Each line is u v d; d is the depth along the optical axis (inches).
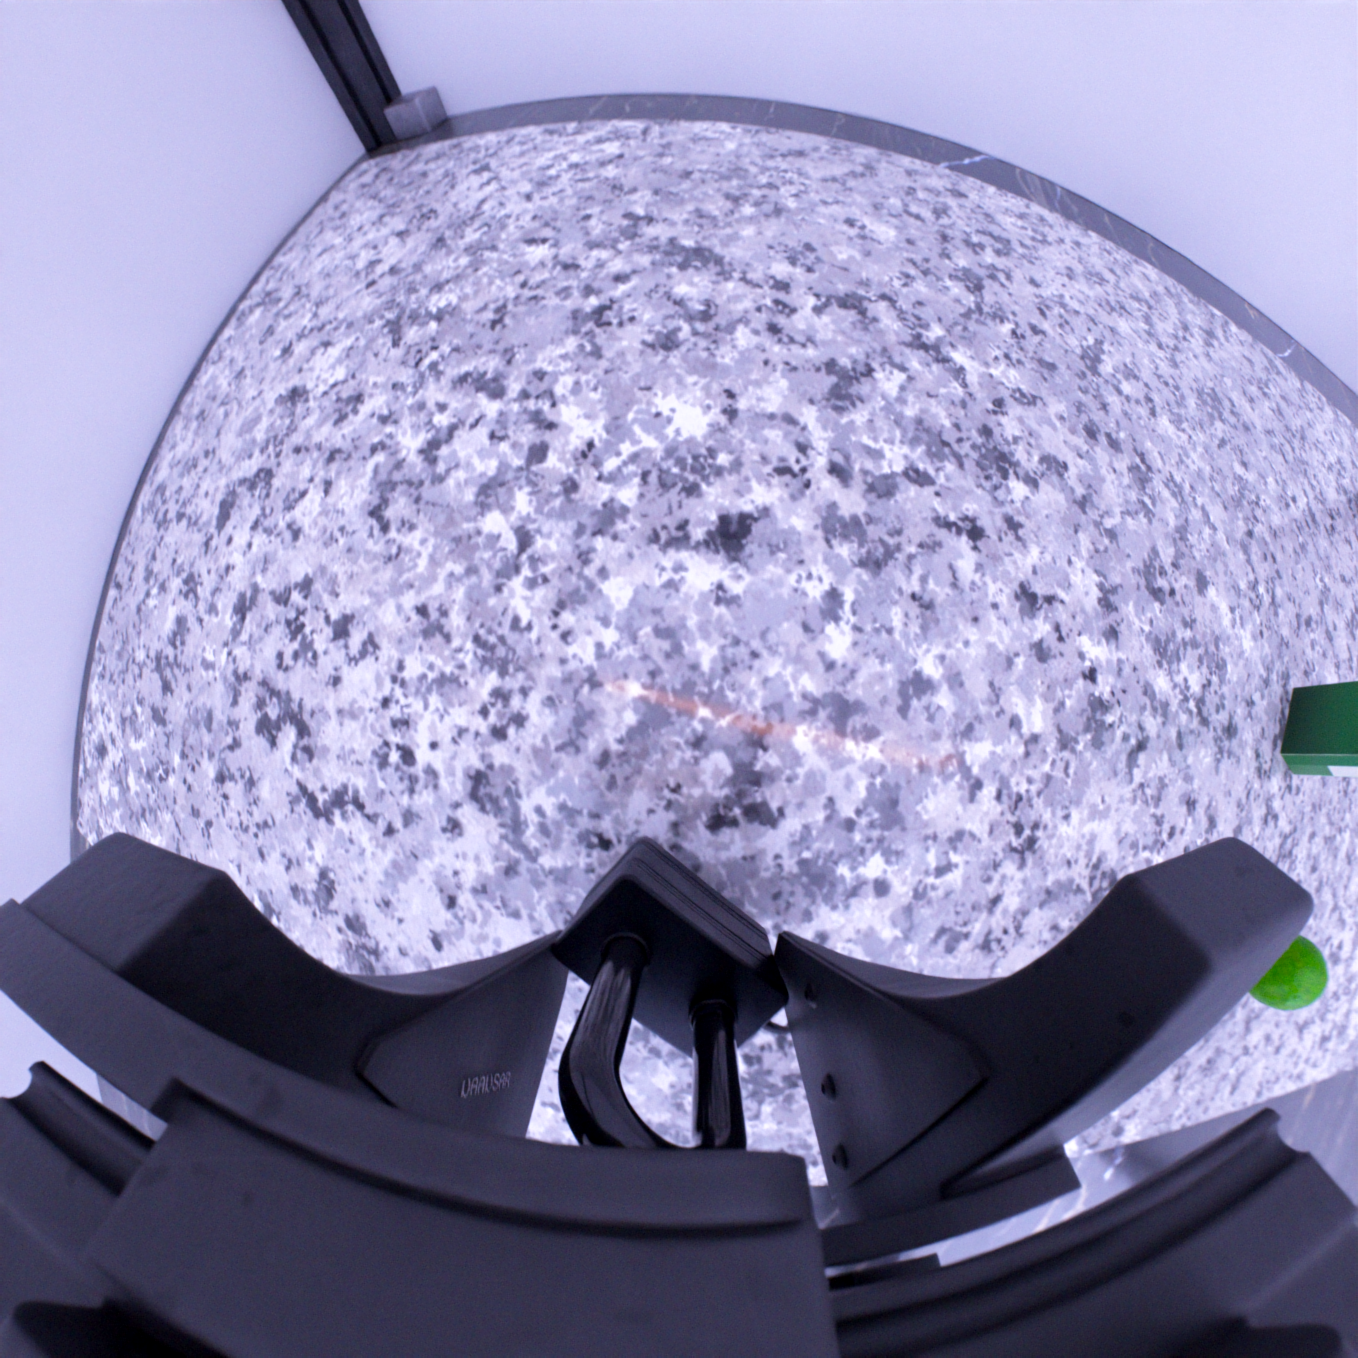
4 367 3.29
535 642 6.26
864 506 6.27
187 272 6.53
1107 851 5.28
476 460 6.73
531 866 5.84
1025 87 5.27
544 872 5.82
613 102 8.74
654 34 6.66
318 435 7.12
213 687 6.55
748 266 7.07
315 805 6.12
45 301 3.52
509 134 8.63
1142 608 5.77
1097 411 6.31
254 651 6.57
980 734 5.72
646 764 5.95
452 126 9.20
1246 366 6.34
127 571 7.23
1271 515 5.74
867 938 5.44
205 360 8.15
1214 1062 4.10
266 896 5.95
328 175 8.87
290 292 8.09
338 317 7.65
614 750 6.00
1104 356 6.49
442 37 6.35
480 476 6.69
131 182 3.84
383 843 5.98
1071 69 4.23
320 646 6.48
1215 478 5.97
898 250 7.03
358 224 8.35
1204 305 6.70
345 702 6.32
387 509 6.73
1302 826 4.70
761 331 6.80
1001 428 6.34
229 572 6.86
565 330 7.03
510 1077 2.66
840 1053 2.60
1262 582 5.58
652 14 6.02
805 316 6.82
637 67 7.83
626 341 6.91
